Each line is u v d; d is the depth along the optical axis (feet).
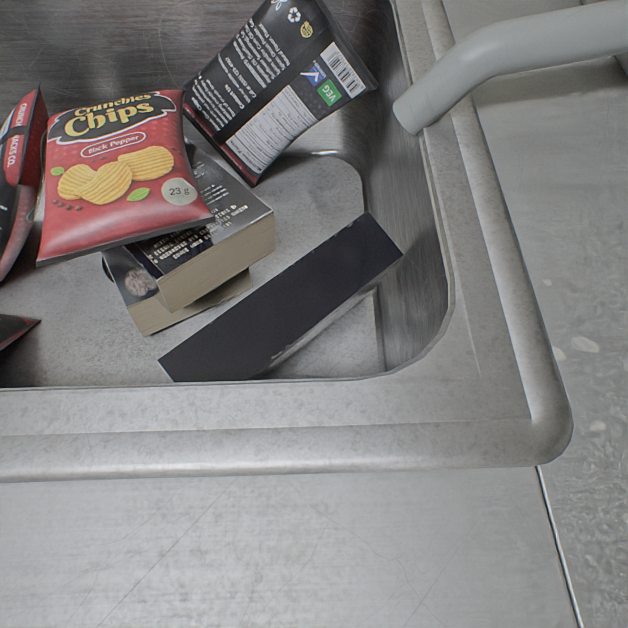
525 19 0.756
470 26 1.075
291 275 0.942
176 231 0.979
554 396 0.586
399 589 0.492
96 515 0.541
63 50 1.364
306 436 0.571
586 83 0.947
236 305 0.901
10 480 0.561
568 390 0.603
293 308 0.926
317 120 1.380
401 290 1.036
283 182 1.606
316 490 0.548
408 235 0.965
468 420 0.578
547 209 0.770
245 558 0.512
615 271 0.700
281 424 0.583
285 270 0.941
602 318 0.657
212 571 0.506
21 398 0.613
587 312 0.663
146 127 1.065
